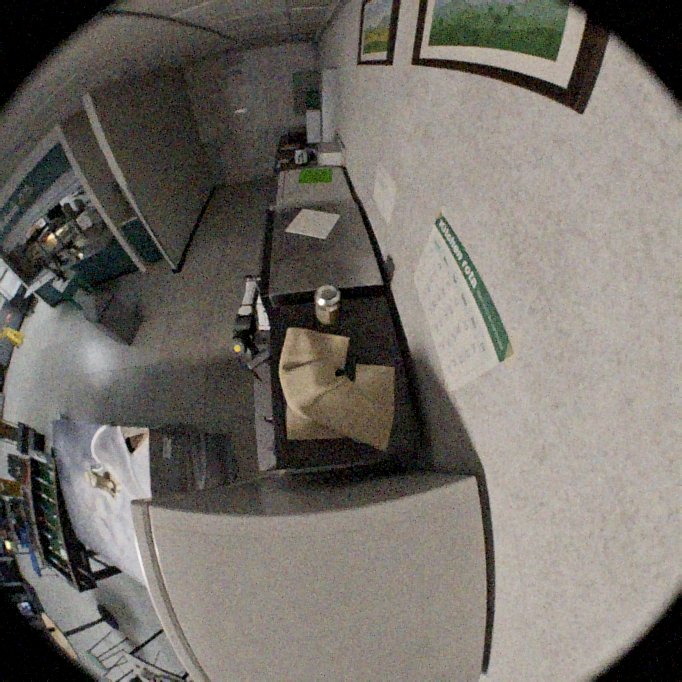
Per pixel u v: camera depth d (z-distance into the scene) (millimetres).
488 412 327
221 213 3302
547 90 70
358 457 527
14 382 1692
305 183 1034
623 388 108
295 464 514
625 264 93
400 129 422
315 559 265
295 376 577
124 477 796
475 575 241
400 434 552
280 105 2517
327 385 552
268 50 1485
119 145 1039
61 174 850
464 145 250
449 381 448
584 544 105
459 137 251
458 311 389
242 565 250
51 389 1836
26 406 1595
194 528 268
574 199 124
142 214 1764
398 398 591
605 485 108
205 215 3303
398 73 311
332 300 574
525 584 164
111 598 758
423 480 413
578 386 163
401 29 187
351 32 404
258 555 261
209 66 1450
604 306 125
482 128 198
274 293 693
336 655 169
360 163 840
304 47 1547
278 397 584
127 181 1363
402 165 477
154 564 222
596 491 117
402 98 352
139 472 833
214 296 2543
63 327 2305
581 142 83
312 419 545
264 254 768
